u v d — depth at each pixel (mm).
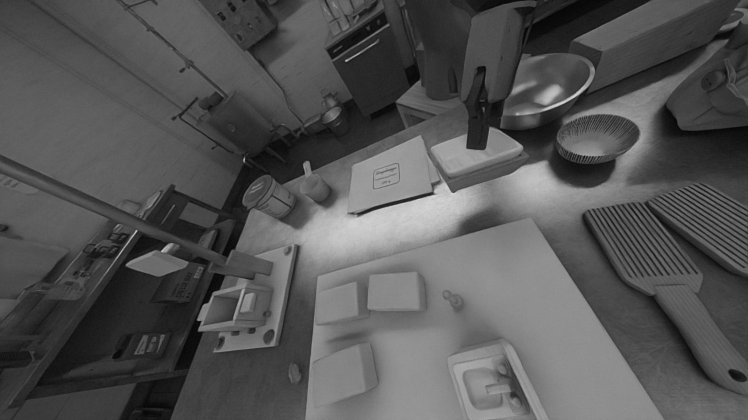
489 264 333
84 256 1634
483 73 258
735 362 198
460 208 426
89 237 1705
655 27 345
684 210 270
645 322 244
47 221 1551
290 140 3214
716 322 223
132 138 2143
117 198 1917
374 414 299
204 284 1868
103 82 2068
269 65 2353
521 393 183
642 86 390
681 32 355
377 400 306
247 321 441
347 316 348
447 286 344
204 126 2201
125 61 2211
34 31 1765
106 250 1453
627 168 333
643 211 287
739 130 296
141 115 2271
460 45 652
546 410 232
